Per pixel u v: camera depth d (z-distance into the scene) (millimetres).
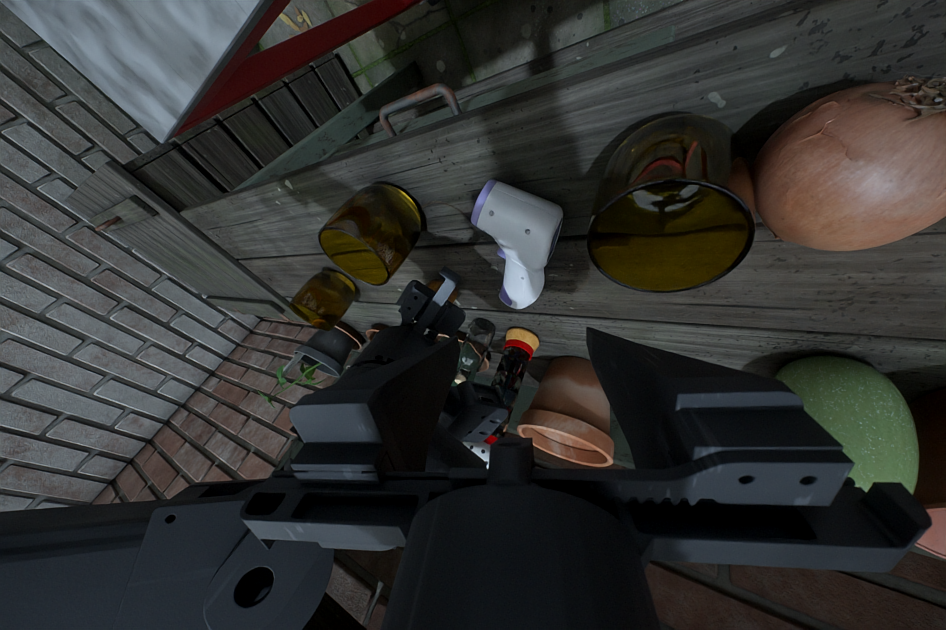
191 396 1241
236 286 968
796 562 70
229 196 466
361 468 93
